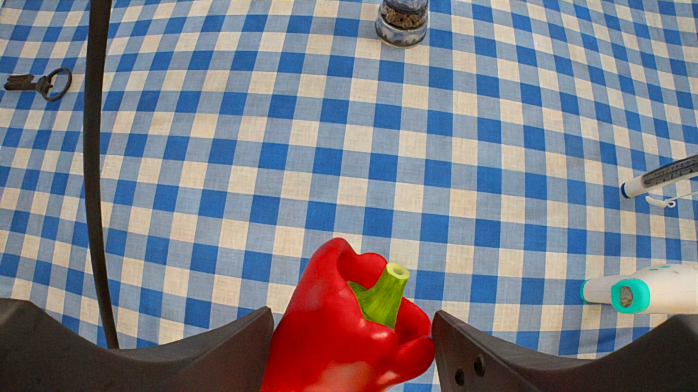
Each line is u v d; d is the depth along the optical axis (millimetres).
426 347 123
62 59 438
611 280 325
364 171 402
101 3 70
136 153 406
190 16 448
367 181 400
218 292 374
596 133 417
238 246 384
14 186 396
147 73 429
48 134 412
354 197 396
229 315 369
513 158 407
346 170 402
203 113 416
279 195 396
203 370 75
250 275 378
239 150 406
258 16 446
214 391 80
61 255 378
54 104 422
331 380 117
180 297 372
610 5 468
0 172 400
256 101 419
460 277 380
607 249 386
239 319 112
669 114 428
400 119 415
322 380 118
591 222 392
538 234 389
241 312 370
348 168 403
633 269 380
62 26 451
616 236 389
